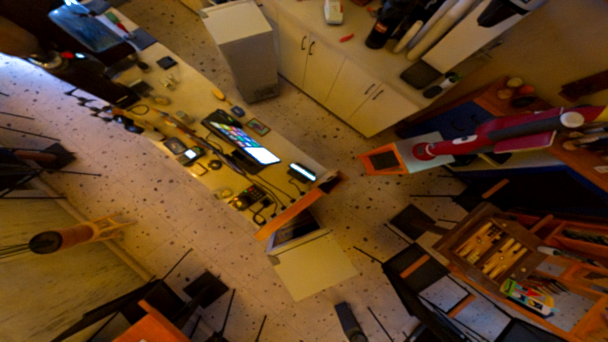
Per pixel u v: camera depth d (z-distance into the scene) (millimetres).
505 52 1000
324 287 922
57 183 1779
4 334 909
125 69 1015
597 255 1282
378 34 975
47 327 1019
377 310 1696
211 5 1729
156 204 1777
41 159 1700
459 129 1337
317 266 935
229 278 1700
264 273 1714
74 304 1173
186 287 1660
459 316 1708
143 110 983
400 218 1805
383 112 1342
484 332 1694
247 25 1127
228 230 1761
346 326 1435
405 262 1351
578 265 1203
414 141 1159
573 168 1042
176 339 966
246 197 864
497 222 1104
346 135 1935
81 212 1747
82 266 1385
